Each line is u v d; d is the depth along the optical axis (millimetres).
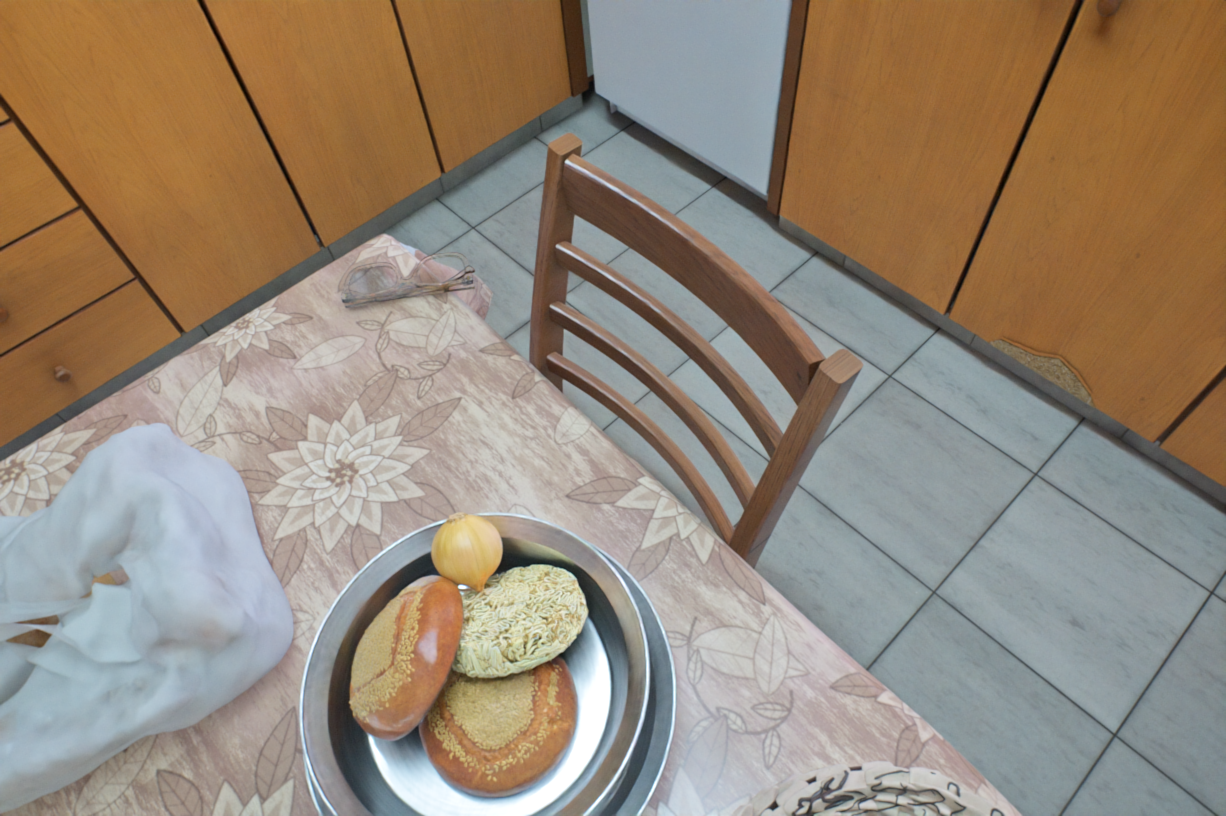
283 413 840
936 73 1381
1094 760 1316
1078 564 1502
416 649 533
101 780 646
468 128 2023
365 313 912
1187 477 1576
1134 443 1621
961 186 1482
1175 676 1382
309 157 1759
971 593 1483
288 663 691
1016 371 1738
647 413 1744
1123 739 1331
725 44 1712
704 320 1881
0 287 1472
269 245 1818
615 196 854
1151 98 1154
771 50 1628
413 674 528
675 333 900
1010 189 1411
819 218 1814
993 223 1480
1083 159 1282
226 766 647
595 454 791
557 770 575
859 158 1622
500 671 546
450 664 537
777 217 2058
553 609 567
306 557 746
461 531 588
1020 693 1380
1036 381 1713
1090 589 1475
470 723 556
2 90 1301
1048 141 1306
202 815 627
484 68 1949
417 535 628
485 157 2204
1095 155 1263
